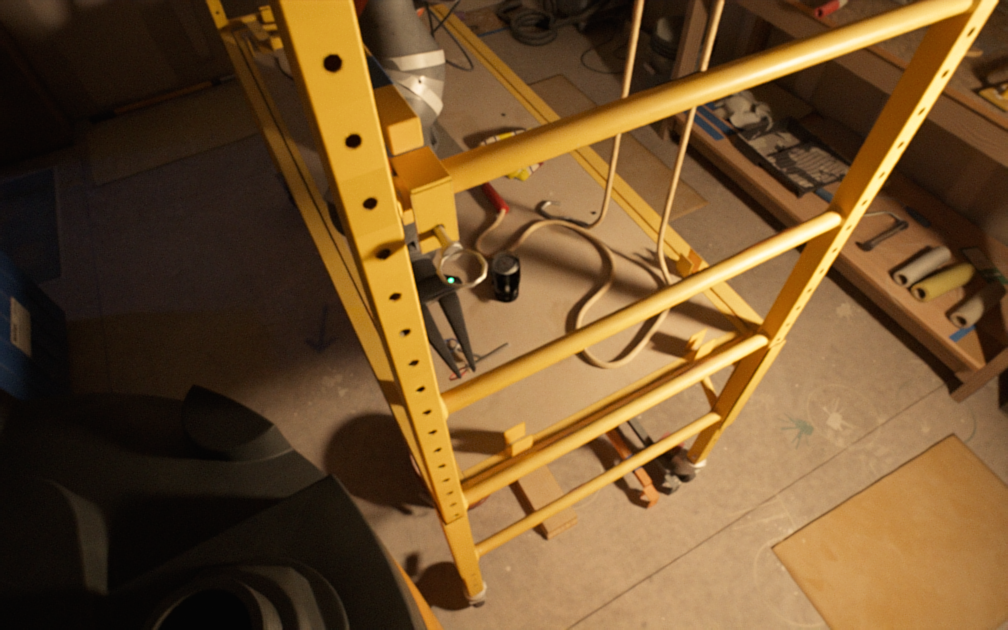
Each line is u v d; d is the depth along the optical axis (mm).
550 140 445
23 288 1863
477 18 3484
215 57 3012
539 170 1447
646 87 2891
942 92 1531
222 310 2158
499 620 1528
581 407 1051
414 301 488
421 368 567
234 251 2339
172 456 604
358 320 1171
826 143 2317
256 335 2088
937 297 1926
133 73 2872
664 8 3158
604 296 1204
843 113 2460
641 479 1664
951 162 2144
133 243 2374
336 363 2013
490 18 3481
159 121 2884
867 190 805
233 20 1891
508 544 1645
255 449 606
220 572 435
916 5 568
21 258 2325
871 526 1660
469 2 3495
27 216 2476
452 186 415
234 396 1938
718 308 1182
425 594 1567
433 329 911
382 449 1821
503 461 989
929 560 1602
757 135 2428
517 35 3259
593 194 1392
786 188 2256
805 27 1812
